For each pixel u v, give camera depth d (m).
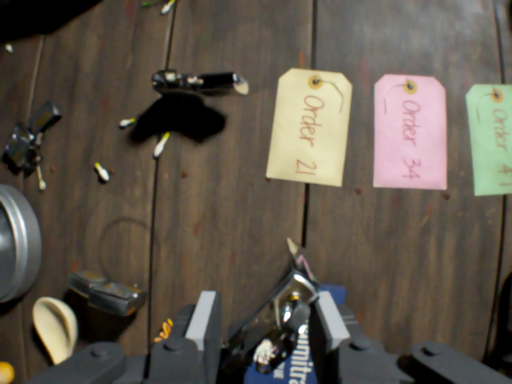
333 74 0.300
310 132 0.302
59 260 0.341
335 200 0.297
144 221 0.325
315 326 0.115
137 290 0.299
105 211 0.333
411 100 0.288
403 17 0.293
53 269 0.342
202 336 0.096
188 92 0.292
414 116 0.287
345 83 0.298
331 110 0.300
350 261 0.292
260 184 0.308
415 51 0.290
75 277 0.301
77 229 0.338
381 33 0.296
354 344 0.087
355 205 0.294
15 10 0.374
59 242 0.342
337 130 0.298
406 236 0.285
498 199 0.272
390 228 0.288
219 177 0.315
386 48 0.295
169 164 0.324
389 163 0.289
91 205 0.336
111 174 0.333
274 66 0.312
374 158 0.293
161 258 0.321
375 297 0.287
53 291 0.341
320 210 0.299
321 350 0.102
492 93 0.274
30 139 0.338
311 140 0.301
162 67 0.331
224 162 0.315
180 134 0.323
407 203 0.286
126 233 0.328
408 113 0.288
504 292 0.267
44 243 0.345
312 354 0.119
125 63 0.338
